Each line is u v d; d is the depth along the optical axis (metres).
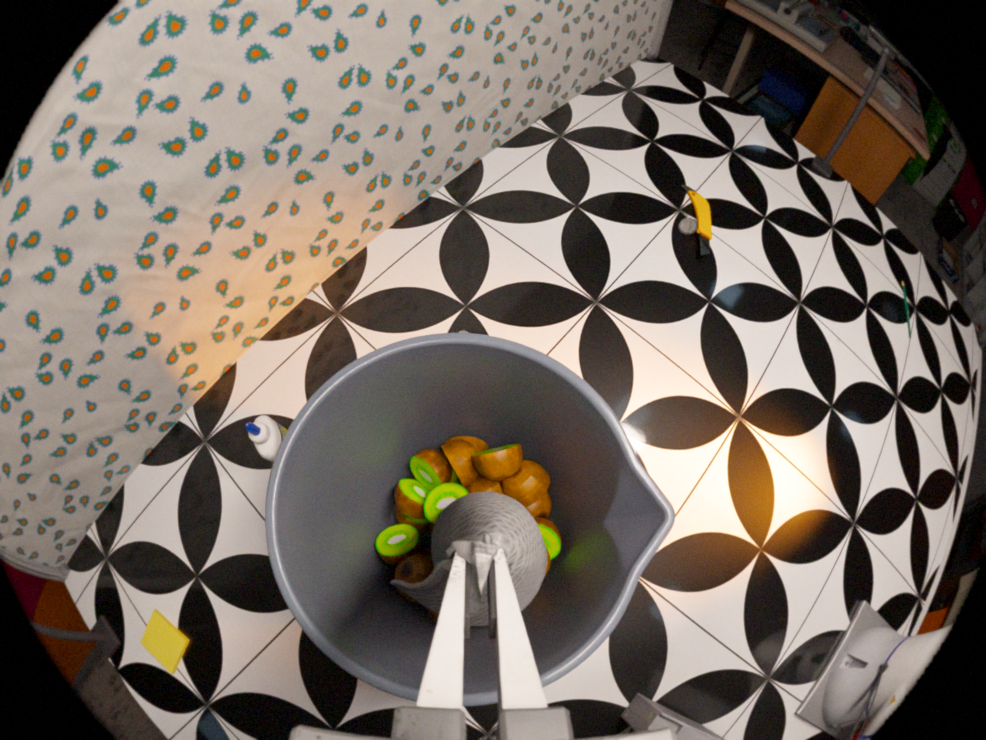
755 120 0.976
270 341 0.696
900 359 0.713
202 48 0.313
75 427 0.450
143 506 0.582
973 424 0.658
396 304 0.725
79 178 0.290
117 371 0.479
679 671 0.517
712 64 2.575
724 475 0.627
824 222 0.842
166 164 0.376
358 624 0.362
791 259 0.791
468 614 0.126
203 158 0.412
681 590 0.563
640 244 0.784
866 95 0.660
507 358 0.405
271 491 0.342
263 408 0.653
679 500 0.613
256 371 0.676
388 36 0.484
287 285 0.674
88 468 0.505
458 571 0.144
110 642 0.472
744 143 0.928
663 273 0.761
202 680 0.485
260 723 0.469
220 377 0.671
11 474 0.349
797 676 0.497
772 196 0.859
